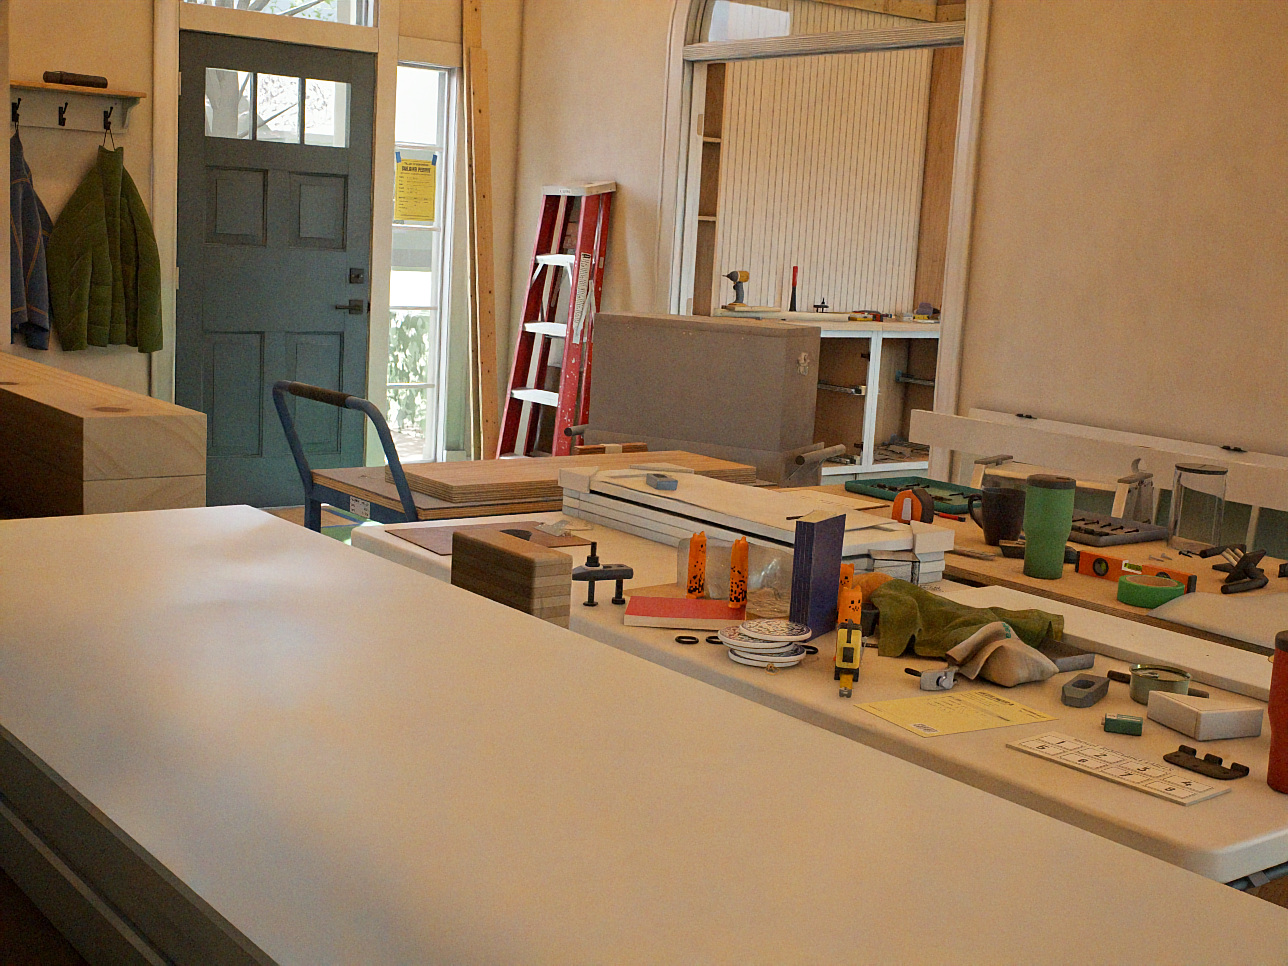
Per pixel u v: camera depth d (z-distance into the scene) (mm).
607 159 7237
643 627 2395
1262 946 187
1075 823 1740
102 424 478
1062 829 221
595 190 7121
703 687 280
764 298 8909
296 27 7003
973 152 5569
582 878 195
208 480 7097
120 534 380
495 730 250
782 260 8946
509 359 7943
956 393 5695
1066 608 2597
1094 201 5215
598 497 3195
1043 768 1848
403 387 7686
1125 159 5116
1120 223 5142
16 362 615
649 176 7007
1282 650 1791
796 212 8954
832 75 8958
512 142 7774
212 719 248
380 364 7507
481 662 288
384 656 288
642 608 2442
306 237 7207
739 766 240
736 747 248
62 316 6526
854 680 2161
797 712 2076
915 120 9408
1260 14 4729
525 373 7502
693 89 6816
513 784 227
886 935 184
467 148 7506
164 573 343
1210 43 4861
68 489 487
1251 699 2190
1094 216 5218
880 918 189
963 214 5624
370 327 7446
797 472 4606
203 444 498
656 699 271
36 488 511
